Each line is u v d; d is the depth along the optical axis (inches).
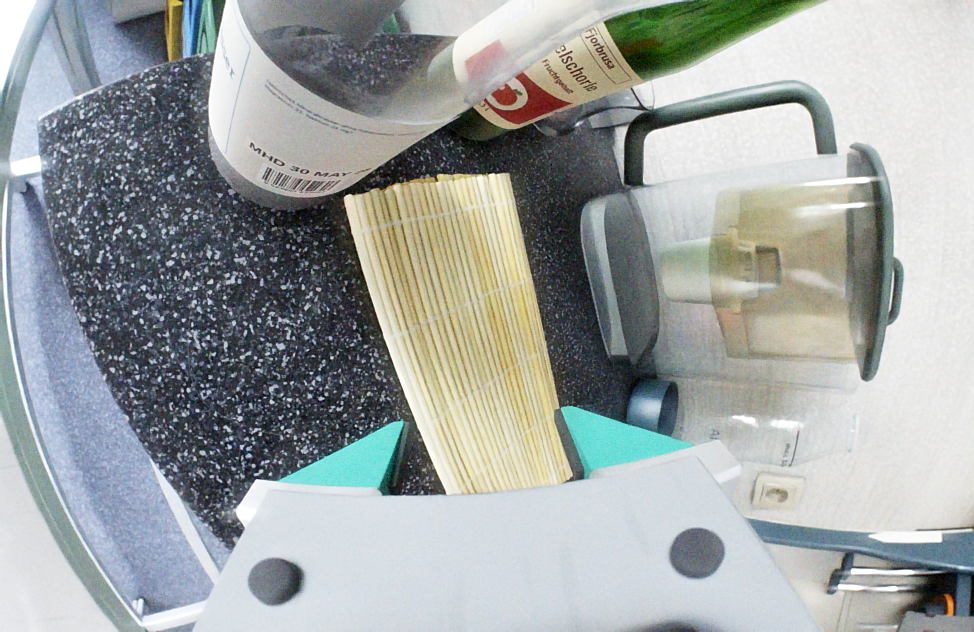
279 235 5.33
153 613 17.26
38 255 14.21
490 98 6.54
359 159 3.51
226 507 4.34
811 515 13.69
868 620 4.62
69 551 3.58
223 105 2.74
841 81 6.96
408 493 7.07
